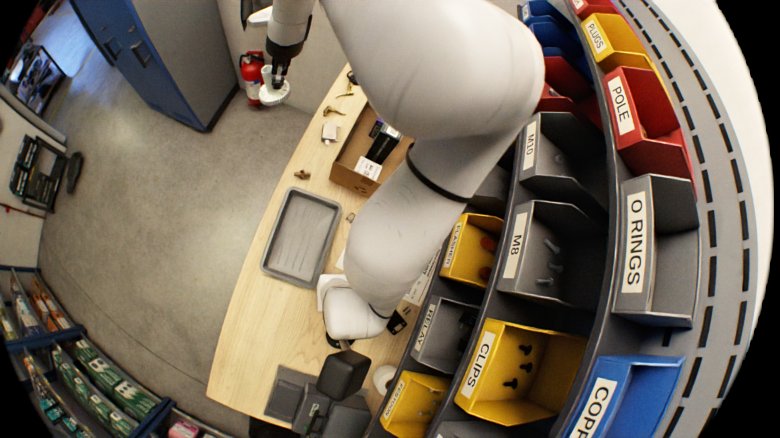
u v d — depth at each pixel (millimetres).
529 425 255
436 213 209
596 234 311
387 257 228
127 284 1176
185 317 1282
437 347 462
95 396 491
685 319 75
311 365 663
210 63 1128
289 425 595
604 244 299
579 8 263
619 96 187
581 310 256
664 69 186
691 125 143
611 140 191
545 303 299
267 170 1608
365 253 237
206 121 1415
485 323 303
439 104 100
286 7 291
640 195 148
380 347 725
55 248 902
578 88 405
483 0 92
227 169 1538
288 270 701
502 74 94
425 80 98
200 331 1294
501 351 302
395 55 104
